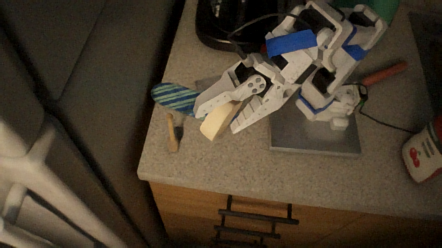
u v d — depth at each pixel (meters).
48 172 0.303
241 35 0.705
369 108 0.689
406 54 0.785
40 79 0.273
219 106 0.391
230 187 0.578
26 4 0.223
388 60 0.767
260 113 0.404
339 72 0.503
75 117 0.345
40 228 0.608
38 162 0.285
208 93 0.381
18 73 0.232
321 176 0.602
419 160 0.576
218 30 0.706
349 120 0.654
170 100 0.652
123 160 0.561
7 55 0.216
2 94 0.215
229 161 0.601
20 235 0.325
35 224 0.572
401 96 0.714
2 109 0.217
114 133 0.490
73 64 0.320
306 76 0.364
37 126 0.269
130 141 0.589
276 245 1.133
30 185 0.325
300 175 0.599
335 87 0.517
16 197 0.320
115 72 0.451
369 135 0.655
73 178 0.361
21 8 0.218
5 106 0.220
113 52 0.429
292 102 0.663
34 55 0.249
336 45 0.370
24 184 0.326
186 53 0.718
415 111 0.697
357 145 0.627
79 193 0.384
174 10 0.794
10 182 0.330
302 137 0.625
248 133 0.633
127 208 0.637
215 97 0.372
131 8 0.469
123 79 0.492
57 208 0.402
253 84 0.359
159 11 0.644
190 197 0.742
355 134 0.639
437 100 0.717
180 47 0.726
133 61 0.529
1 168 0.289
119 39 0.443
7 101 0.222
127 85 0.518
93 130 0.403
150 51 0.630
